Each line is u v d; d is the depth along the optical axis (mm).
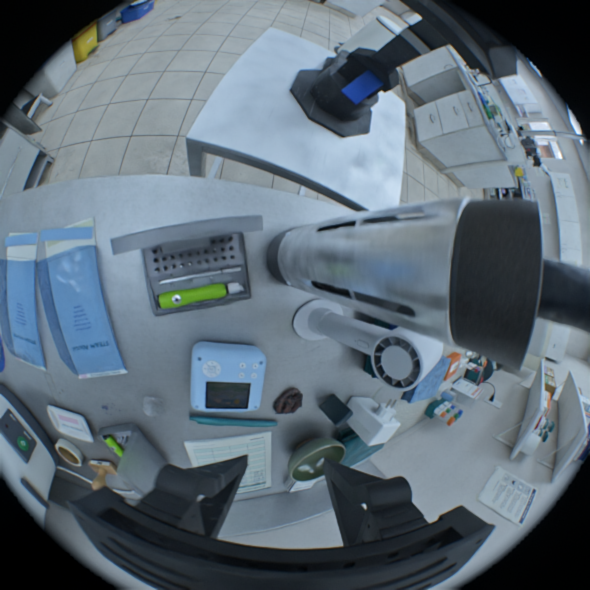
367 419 314
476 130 818
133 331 210
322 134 332
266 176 1080
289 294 280
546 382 400
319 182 350
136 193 182
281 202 252
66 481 139
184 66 665
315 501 346
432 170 1641
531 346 451
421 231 70
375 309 107
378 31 528
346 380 355
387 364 177
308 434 350
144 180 183
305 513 308
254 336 272
